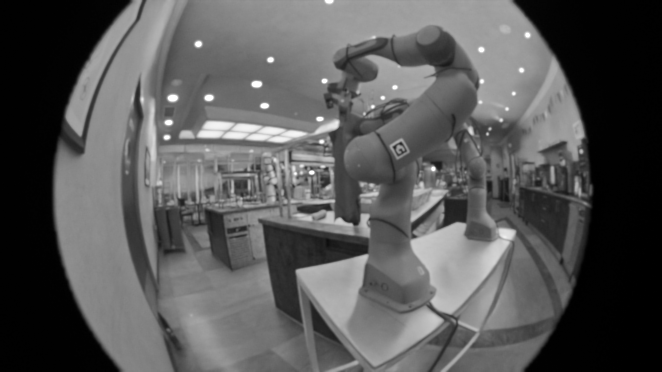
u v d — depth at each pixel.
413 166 0.442
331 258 0.991
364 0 1.015
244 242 2.491
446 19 0.949
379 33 1.564
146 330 0.400
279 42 1.734
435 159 7.328
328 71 2.588
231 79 2.953
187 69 1.706
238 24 1.219
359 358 0.236
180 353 0.618
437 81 0.283
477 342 0.589
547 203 1.192
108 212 0.417
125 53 0.211
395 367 0.706
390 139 0.364
